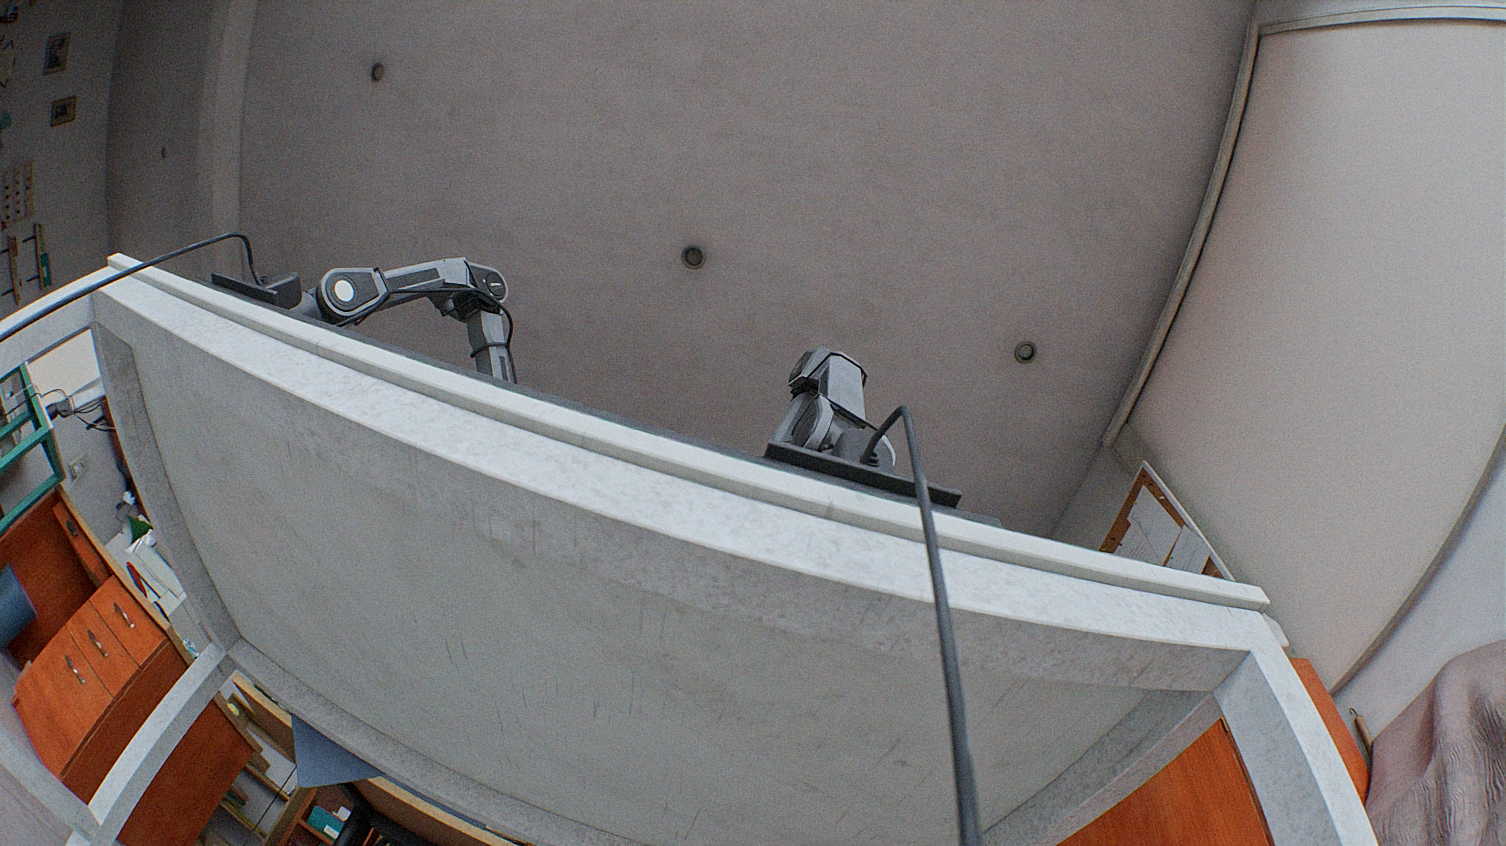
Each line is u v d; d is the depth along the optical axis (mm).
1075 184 1610
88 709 439
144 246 2137
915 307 1879
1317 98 901
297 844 1411
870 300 1889
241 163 1839
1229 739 587
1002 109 1542
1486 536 376
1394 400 679
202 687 500
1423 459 573
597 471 303
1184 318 1579
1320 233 949
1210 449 1330
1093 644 282
